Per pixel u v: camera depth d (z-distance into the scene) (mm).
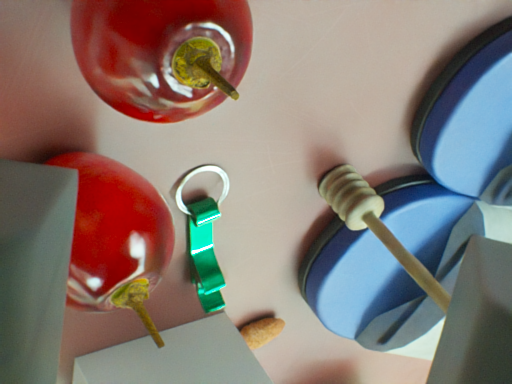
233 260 418
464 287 65
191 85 242
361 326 492
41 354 60
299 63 348
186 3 234
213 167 362
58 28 279
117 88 242
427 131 409
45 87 292
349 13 343
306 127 378
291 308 477
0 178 59
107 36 235
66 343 395
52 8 273
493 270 57
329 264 434
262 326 461
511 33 391
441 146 407
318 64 354
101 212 280
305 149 388
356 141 403
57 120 305
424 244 464
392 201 430
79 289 283
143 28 232
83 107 307
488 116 410
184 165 354
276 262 438
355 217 397
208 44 240
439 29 379
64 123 307
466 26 387
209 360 419
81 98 304
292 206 412
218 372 415
